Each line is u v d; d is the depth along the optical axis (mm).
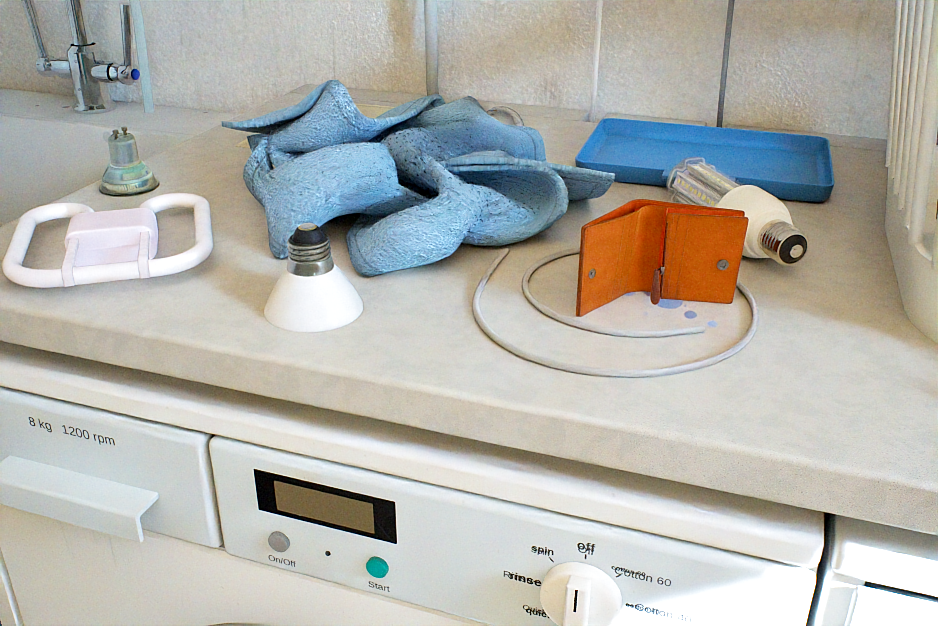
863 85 929
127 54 1132
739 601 512
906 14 635
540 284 627
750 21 938
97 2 1184
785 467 456
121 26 1117
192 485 621
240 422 583
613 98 1018
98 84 1163
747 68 958
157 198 716
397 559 587
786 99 959
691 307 598
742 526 494
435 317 583
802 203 771
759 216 638
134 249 650
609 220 564
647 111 1012
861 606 487
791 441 466
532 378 518
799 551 487
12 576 750
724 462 467
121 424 620
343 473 571
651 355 542
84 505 628
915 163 575
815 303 605
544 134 945
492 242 670
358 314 582
